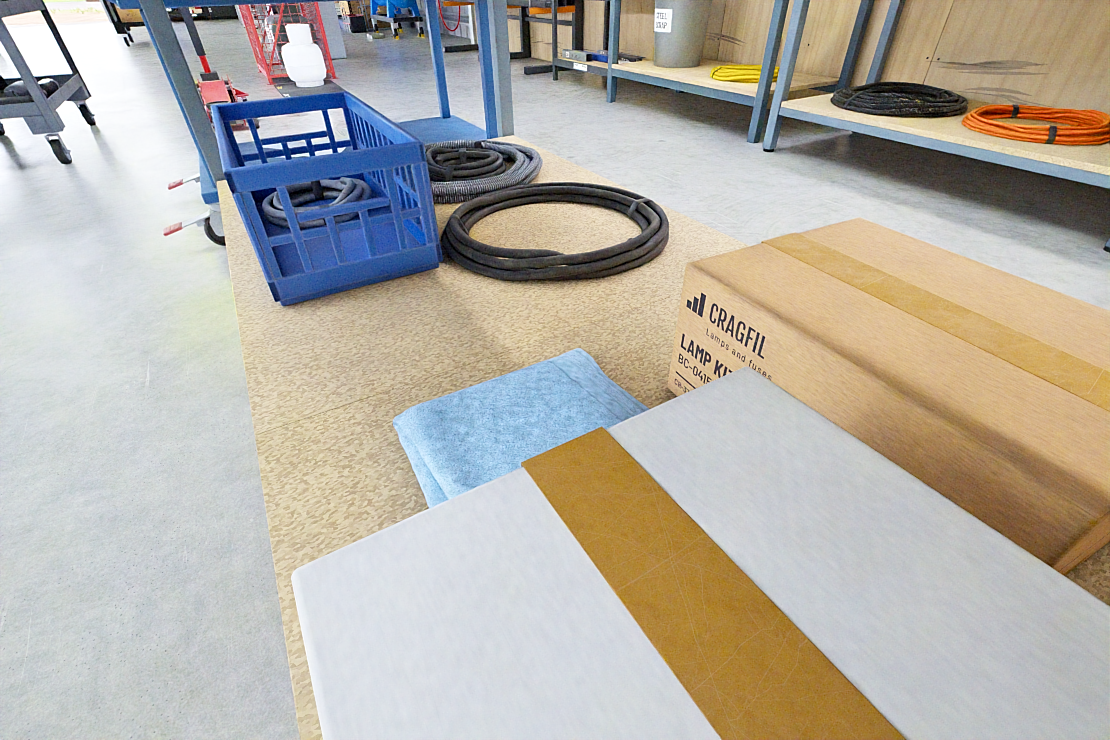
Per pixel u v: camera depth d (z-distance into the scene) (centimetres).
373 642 18.2
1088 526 27.0
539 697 16.8
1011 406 33.2
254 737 52.3
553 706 16.6
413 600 19.4
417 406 52.8
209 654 58.9
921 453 34.1
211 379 99.6
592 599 19.4
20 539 71.6
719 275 48.2
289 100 103.4
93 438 87.2
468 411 52.9
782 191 177.9
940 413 32.8
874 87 205.4
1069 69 177.0
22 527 73.1
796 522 21.9
